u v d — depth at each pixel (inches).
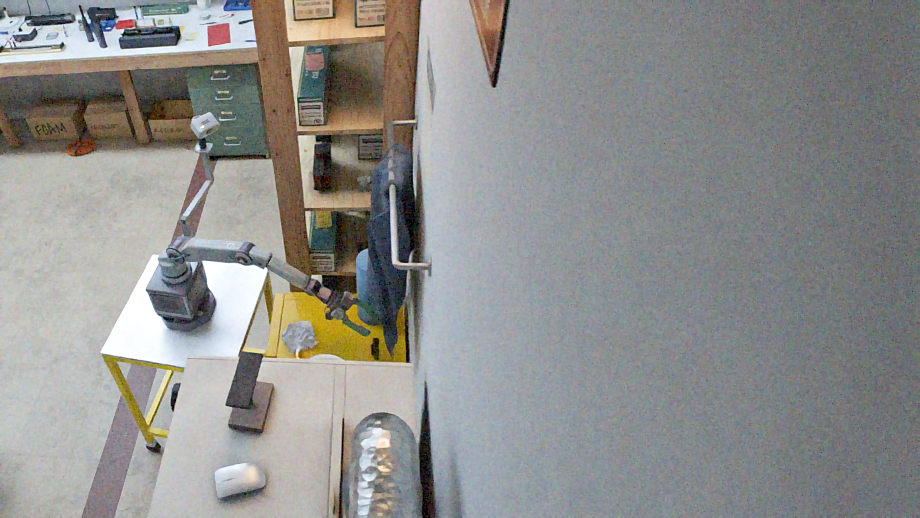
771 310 7.87
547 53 17.85
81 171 184.47
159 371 128.34
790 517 7.52
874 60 6.25
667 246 10.63
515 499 21.83
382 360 81.51
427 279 55.76
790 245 7.51
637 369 11.84
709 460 9.32
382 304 64.19
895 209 6.01
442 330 44.09
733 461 8.70
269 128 76.57
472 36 31.02
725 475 8.90
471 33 31.32
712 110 9.23
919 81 5.74
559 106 16.72
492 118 25.93
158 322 96.30
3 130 194.53
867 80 6.34
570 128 15.80
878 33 6.20
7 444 120.78
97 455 116.43
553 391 17.29
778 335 7.74
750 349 8.31
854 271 6.52
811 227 7.15
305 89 76.76
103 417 122.22
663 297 10.78
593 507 14.18
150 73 193.45
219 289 99.56
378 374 56.92
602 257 13.62
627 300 12.30
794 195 7.44
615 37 12.88
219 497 50.10
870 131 6.31
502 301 23.98
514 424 21.98
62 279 152.11
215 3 171.64
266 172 171.91
